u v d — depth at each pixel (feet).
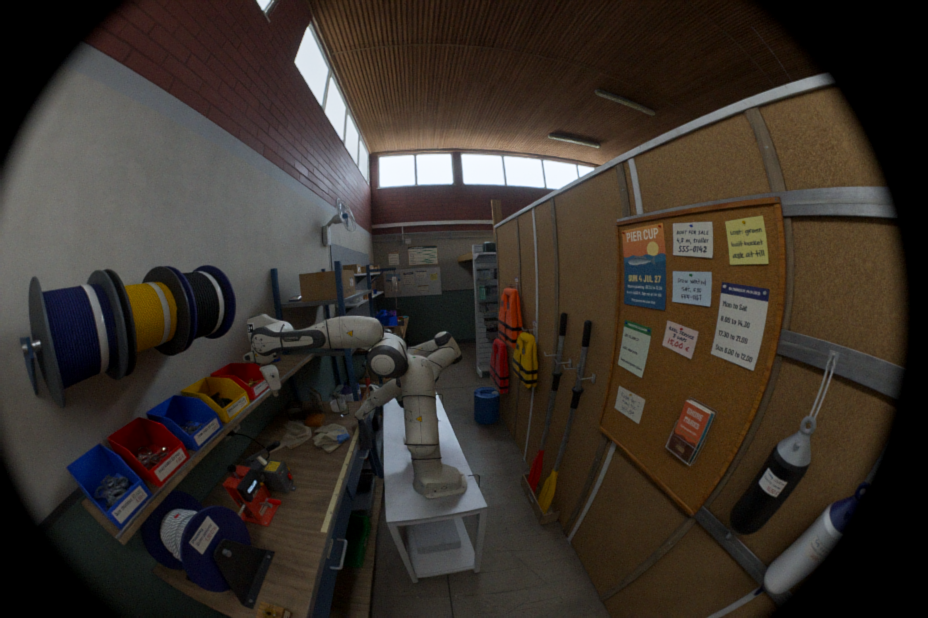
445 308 18.912
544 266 5.174
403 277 18.252
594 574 2.295
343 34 4.706
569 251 4.127
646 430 2.278
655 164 1.881
